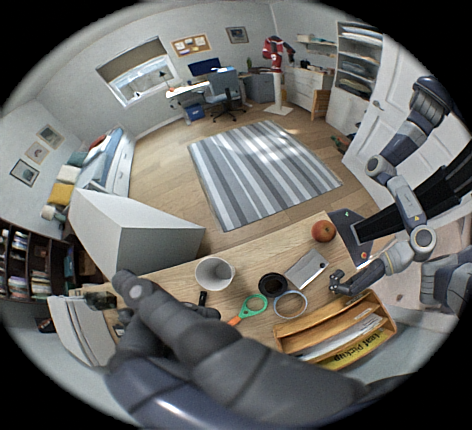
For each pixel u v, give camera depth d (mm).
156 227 683
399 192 180
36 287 357
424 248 87
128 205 1029
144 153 2100
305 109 1830
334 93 1027
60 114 854
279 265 352
